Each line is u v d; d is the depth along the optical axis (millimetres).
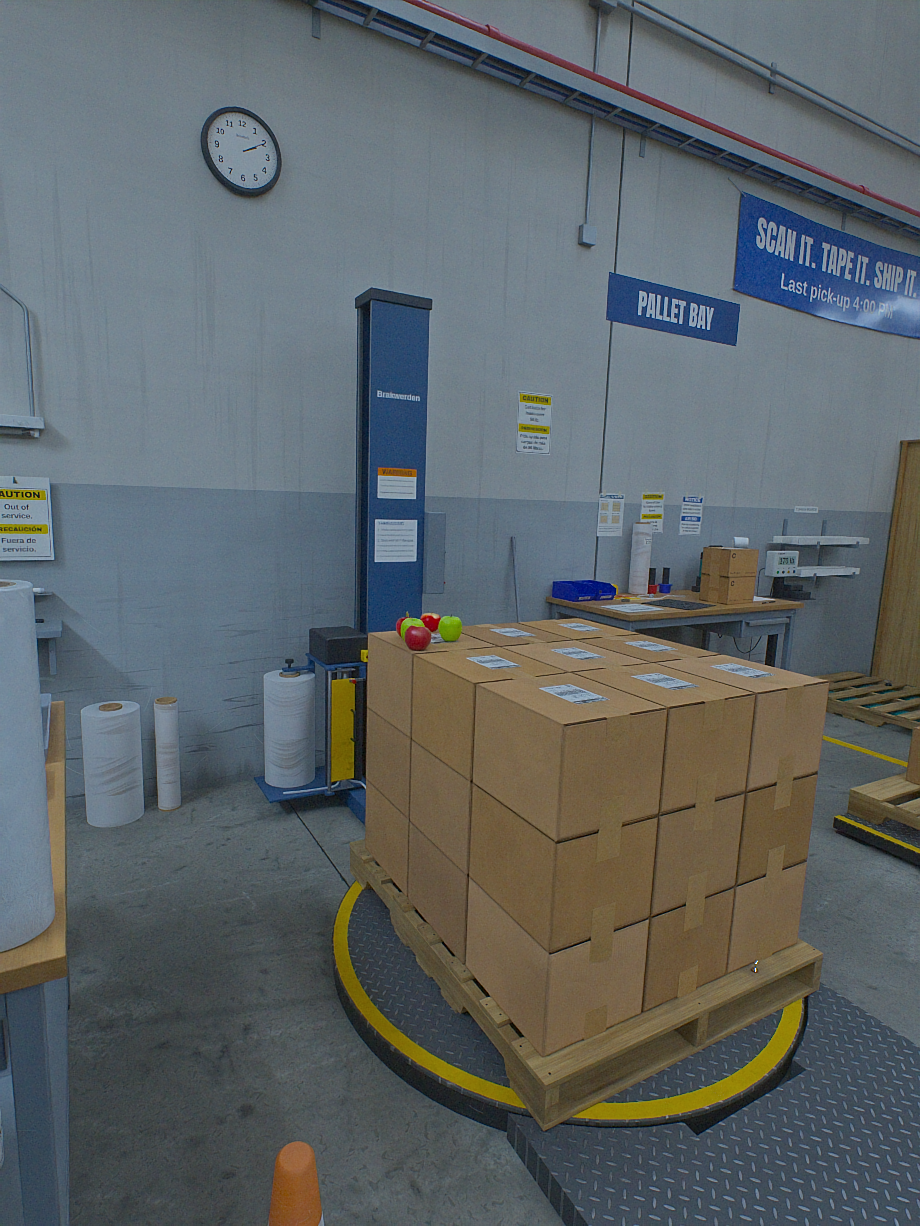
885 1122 1611
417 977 2034
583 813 1536
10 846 847
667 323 4471
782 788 1891
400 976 2036
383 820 2368
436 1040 1799
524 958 1645
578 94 3756
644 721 1586
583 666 2004
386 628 3333
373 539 3227
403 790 2209
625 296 4272
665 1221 1368
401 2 3187
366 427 3306
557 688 1753
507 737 1660
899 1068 1765
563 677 1870
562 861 1529
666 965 1766
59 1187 1267
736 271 4667
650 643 2371
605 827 1577
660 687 1796
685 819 1712
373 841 2460
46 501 2922
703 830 1752
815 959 2000
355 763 3317
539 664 2012
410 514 3300
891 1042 1847
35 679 865
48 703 1828
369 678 2416
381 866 2408
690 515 4849
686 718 1655
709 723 1698
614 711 1574
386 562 3278
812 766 1947
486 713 1739
